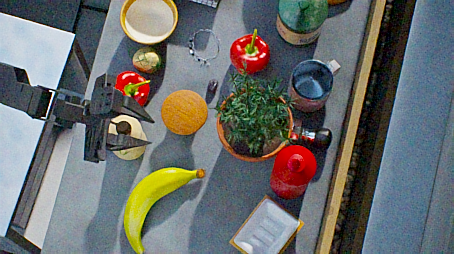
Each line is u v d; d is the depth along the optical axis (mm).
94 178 2335
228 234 2311
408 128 2248
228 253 2303
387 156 2235
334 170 2334
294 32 2301
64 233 2310
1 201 2373
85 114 1858
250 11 2414
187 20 2409
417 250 2195
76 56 2540
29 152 2396
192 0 2398
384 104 2882
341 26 2408
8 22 2458
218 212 2321
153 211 2320
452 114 2206
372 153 2887
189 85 2378
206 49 2395
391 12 3318
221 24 2408
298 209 2323
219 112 2141
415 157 2235
